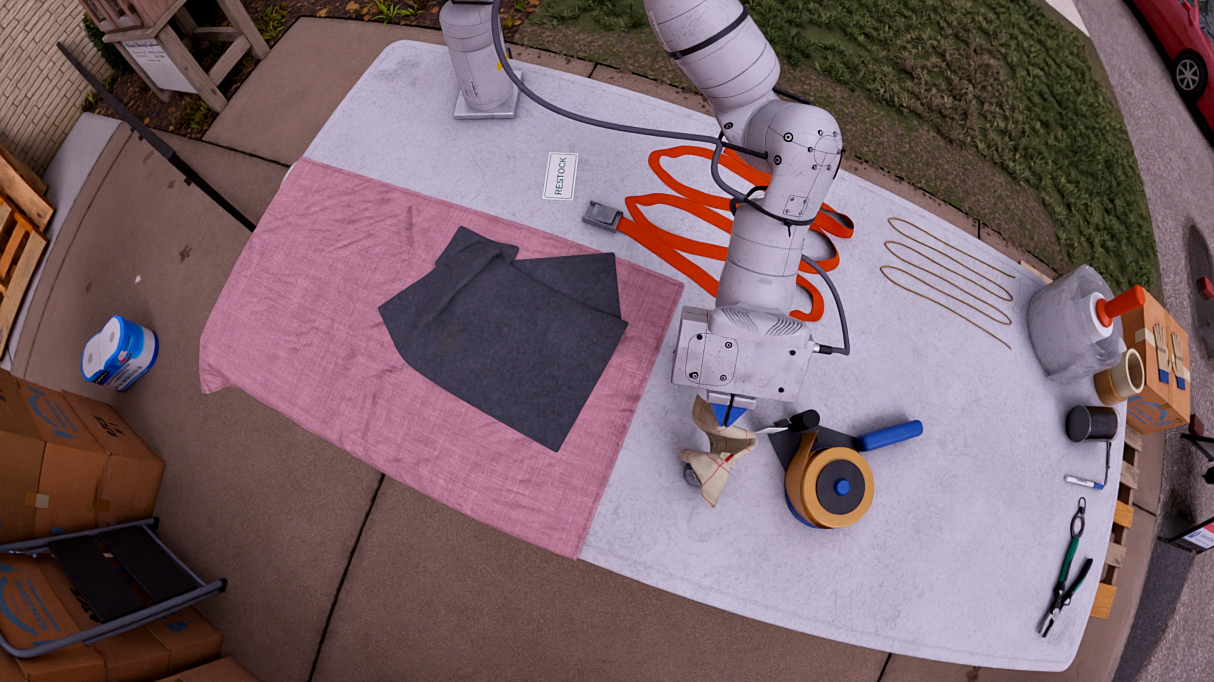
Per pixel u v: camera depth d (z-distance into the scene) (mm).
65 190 1705
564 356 713
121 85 1910
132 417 1378
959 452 683
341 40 1866
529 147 814
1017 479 668
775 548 647
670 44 330
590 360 712
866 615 616
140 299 1511
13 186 1264
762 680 1223
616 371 711
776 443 684
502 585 1297
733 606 625
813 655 1241
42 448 741
